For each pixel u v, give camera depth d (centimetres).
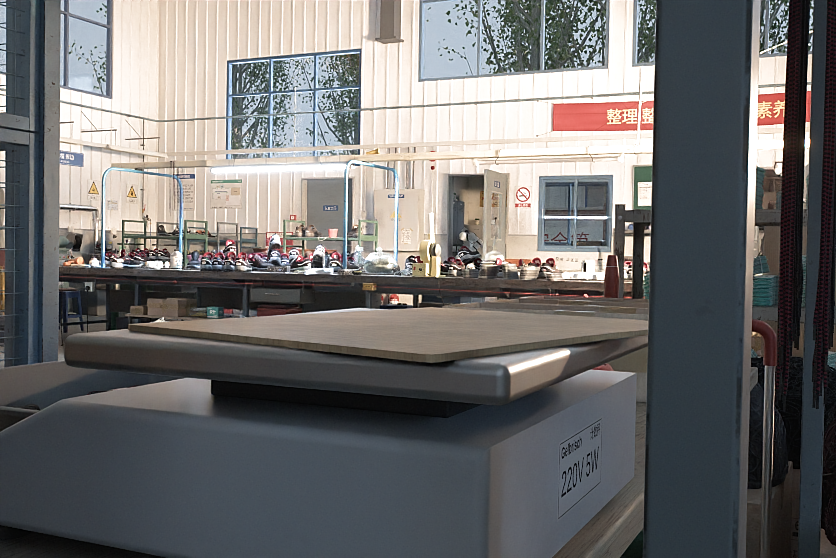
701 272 29.2
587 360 46.7
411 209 1274.8
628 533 59.1
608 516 57.8
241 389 48.4
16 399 86.8
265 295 768.1
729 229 28.8
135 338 44.1
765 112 1095.5
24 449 47.5
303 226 1056.2
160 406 45.5
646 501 30.1
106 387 97.2
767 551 170.9
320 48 1356.2
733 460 28.9
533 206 1221.6
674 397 29.6
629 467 61.2
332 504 39.8
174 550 43.5
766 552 170.9
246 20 1410.8
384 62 1312.0
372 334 44.5
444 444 37.9
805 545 135.8
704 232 29.2
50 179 216.0
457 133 1266.4
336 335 43.6
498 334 45.7
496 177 1192.5
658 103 29.7
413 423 42.1
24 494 47.6
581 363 45.7
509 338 43.6
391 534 38.6
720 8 28.8
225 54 1428.5
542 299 137.3
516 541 40.4
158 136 1486.9
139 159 1446.3
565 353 43.2
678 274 29.5
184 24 1461.0
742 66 28.6
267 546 41.2
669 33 29.5
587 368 47.0
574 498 48.8
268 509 41.2
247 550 41.7
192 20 1454.2
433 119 1281.3
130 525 44.6
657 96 29.7
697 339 29.3
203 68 1446.7
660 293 29.8
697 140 29.2
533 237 1221.0
